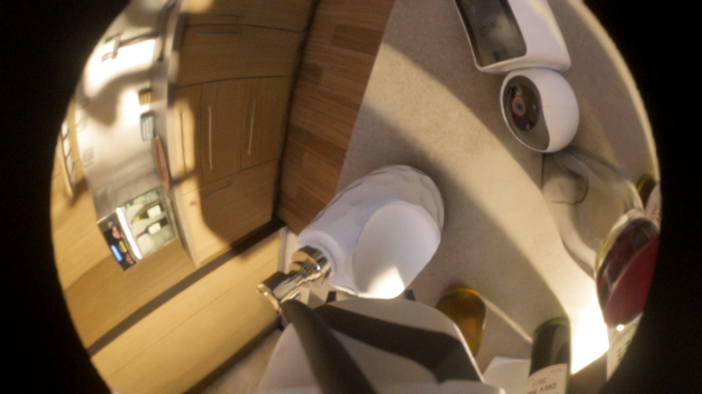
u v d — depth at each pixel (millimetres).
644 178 79
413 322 65
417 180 220
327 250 165
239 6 660
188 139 906
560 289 197
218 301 1615
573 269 180
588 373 756
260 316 2507
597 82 96
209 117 922
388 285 221
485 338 290
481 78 179
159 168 1051
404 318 66
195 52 659
